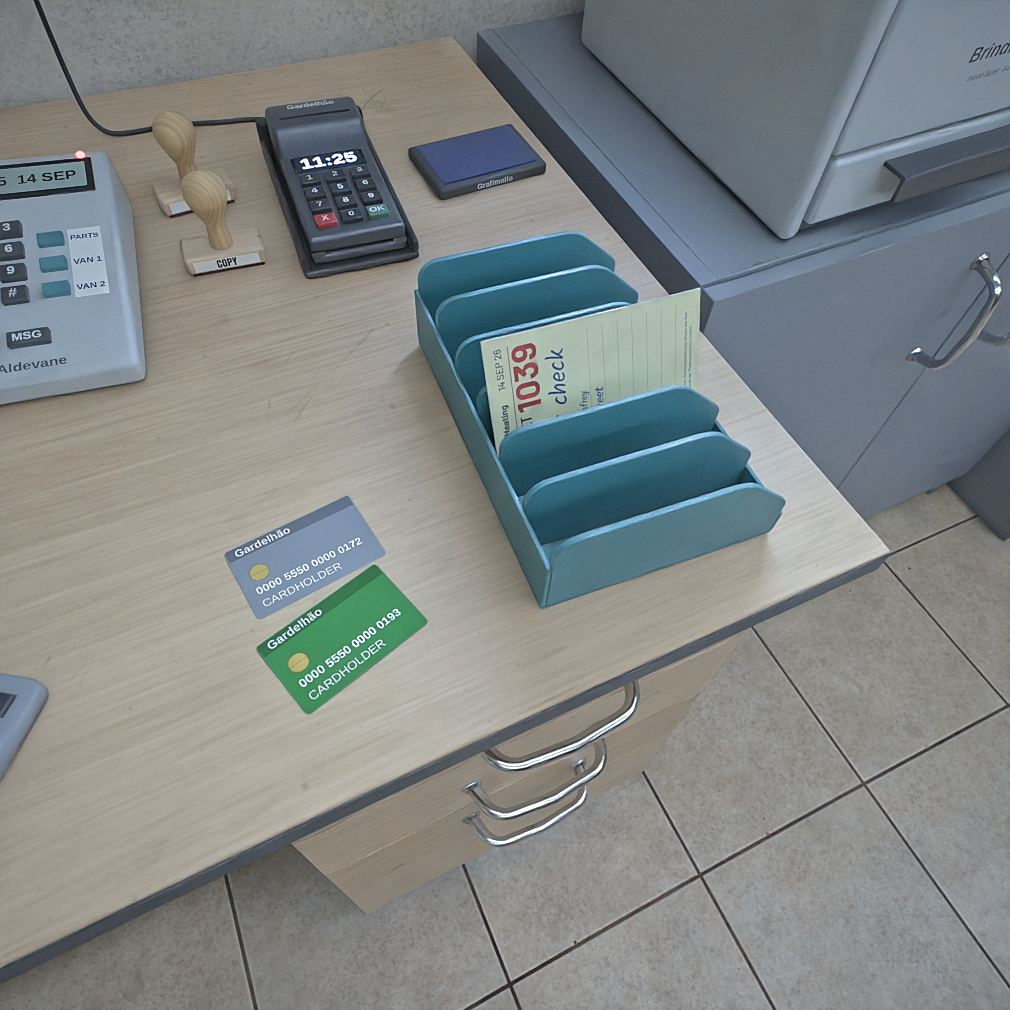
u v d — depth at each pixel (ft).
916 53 1.804
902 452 3.716
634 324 1.527
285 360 1.826
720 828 3.610
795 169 2.005
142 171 2.212
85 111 2.237
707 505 1.369
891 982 3.304
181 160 2.010
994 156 2.113
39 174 1.869
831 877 3.518
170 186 2.090
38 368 1.668
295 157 2.102
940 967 3.347
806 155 1.957
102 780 1.271
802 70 1.885
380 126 2.410
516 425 1.540
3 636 1.403
